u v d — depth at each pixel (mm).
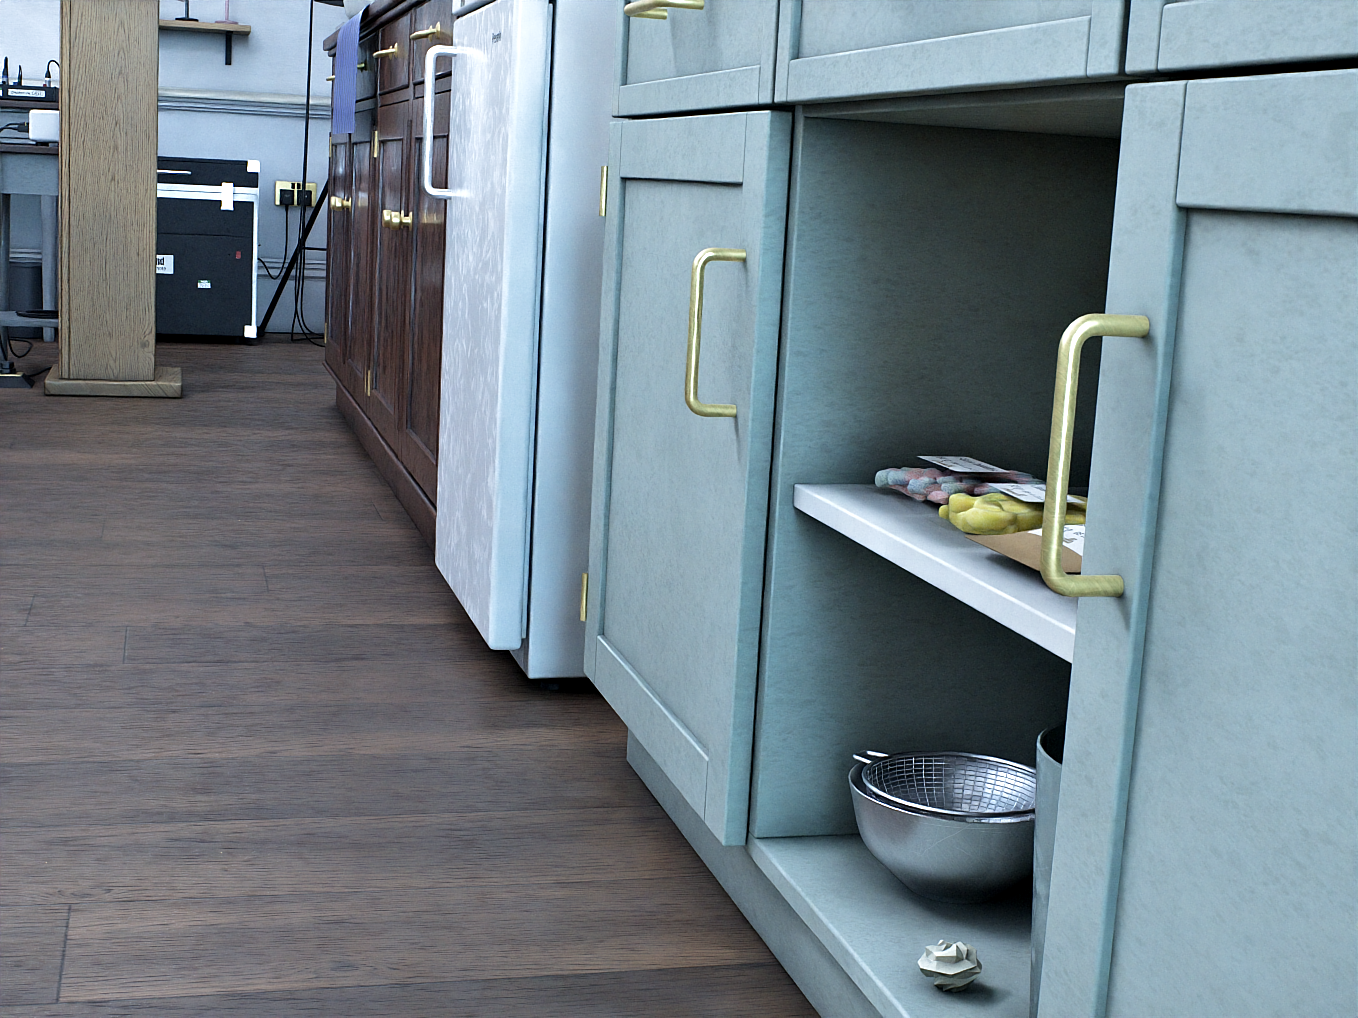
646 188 1740
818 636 1433
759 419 1405
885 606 1443
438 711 2128
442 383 2578
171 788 1816
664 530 1668
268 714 2078
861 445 1414
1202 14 788
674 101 1618
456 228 2464
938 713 1473
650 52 1729
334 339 4560
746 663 1439
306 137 6102
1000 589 1062
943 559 1141
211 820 1734
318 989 1391
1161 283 820
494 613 2184
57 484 3428
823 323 1388
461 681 2259
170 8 6428
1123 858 863
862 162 1373
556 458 2169
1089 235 1431
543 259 2135
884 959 1235
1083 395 1455
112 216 4642
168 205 6043
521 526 2173
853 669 1446
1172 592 823
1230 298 779
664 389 1671
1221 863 782
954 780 1439
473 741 2023
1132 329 829
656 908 1586
